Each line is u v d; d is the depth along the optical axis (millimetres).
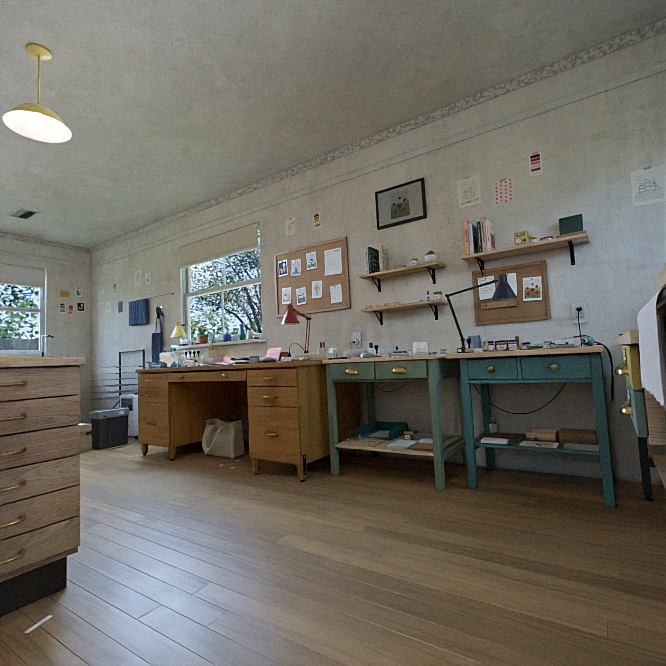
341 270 3329
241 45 2213
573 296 2403
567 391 2402
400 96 2714
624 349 1072
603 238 2329
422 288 2940
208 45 2202
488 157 2709
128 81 2446
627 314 2253
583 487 2151
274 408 2607
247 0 1941
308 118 2909
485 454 2644
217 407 3658
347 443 2584
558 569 1364
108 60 2273
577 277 2395
